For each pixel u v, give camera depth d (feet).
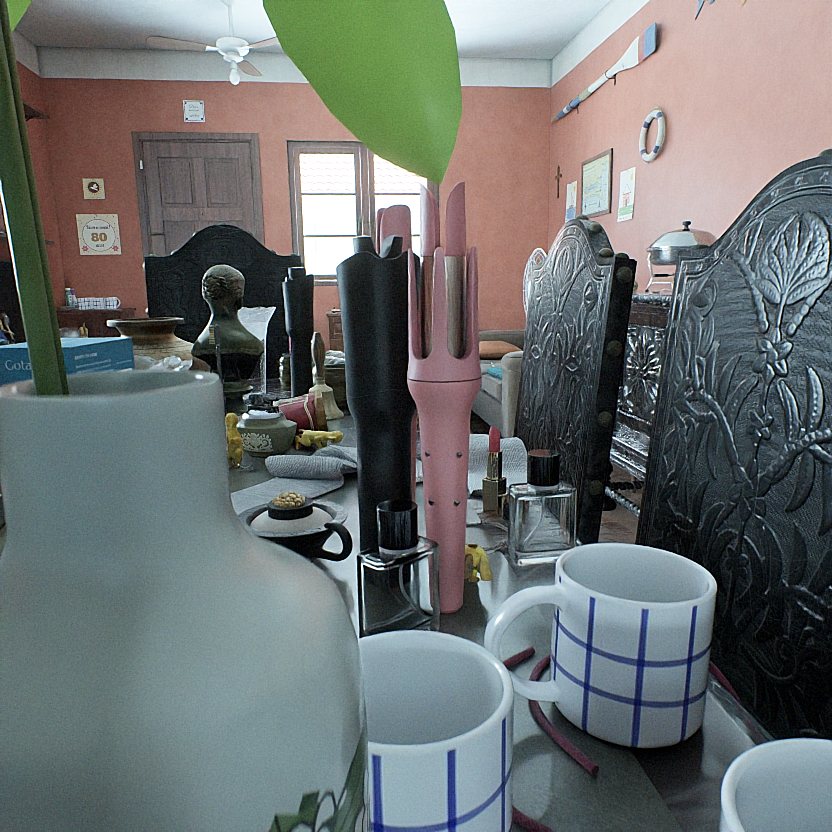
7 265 13.002
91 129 16.980
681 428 2.739
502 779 0.870
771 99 9.393
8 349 2.681
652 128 12.759
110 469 0.354
